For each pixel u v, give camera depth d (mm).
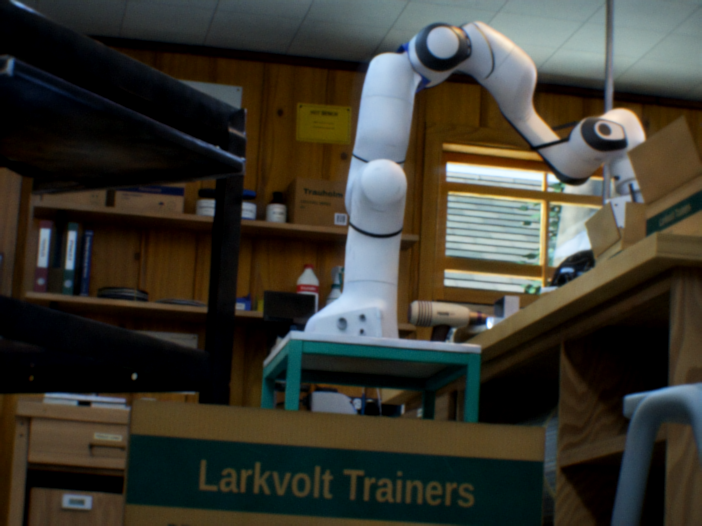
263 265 6564
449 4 6058
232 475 1549
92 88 2716
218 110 2777
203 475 1545
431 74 3855
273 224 6391
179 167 2740
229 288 2772
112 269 6464
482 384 4198
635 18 6076
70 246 6231
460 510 1567
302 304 6159
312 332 3707
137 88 2599
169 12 6294
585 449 3204
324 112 6705
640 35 6246
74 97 2403
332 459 1562
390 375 3945
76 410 5641
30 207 6451
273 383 3926
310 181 6461
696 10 5955
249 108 6659
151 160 2706
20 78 2314
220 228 2830
